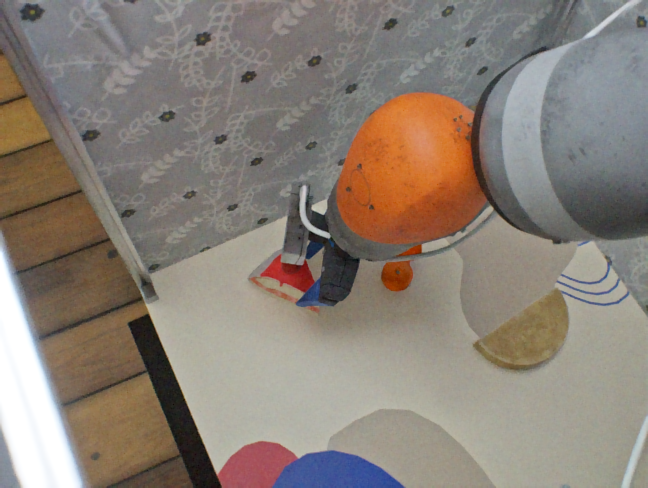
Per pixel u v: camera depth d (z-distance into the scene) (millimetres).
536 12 826
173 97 647
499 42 846
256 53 649
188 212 843
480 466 852
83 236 1735
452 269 961
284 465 842
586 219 433
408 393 886
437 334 920
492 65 888
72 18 516
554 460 859
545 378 902
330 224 707
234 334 908
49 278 1686
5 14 462
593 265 973
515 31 841
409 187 565
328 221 711
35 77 527
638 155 393
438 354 909
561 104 415
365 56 737
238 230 950
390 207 589
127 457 1520
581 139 404
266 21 618
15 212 1755
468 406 882
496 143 459
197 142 727
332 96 773
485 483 844
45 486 82
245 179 840
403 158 562
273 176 867
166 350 895
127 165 704
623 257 938
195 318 915
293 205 756
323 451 851
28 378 99
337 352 904
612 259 963
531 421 878
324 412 871
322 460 847
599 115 398
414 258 728
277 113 751
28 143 1841
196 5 562
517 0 784
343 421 867
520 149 442
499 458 857
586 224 437
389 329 920
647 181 398
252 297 931
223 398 873
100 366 1601
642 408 891
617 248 942
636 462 463
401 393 885
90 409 1560
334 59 715
